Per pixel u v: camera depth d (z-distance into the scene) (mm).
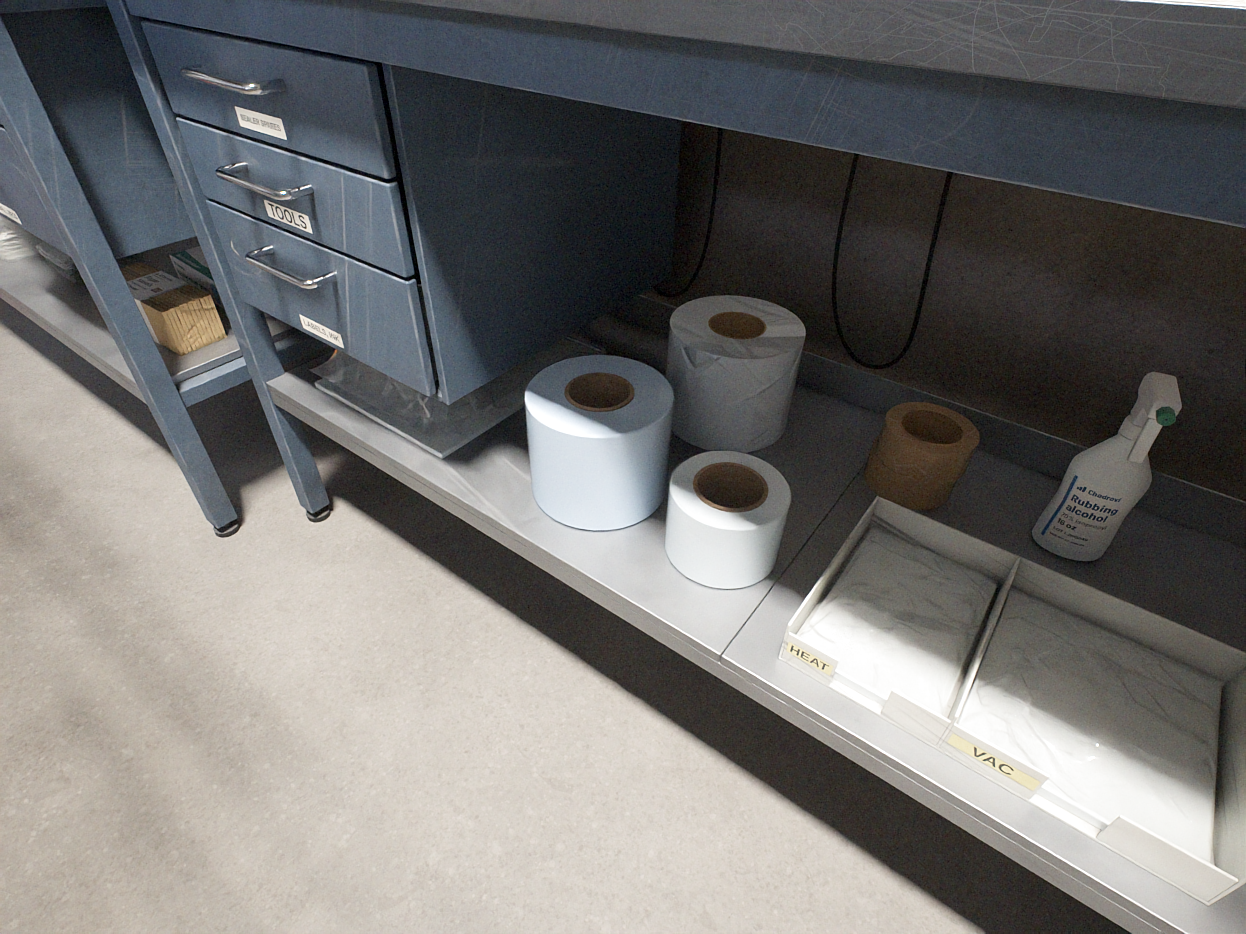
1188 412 892
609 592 783
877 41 320
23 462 1426
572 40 455
